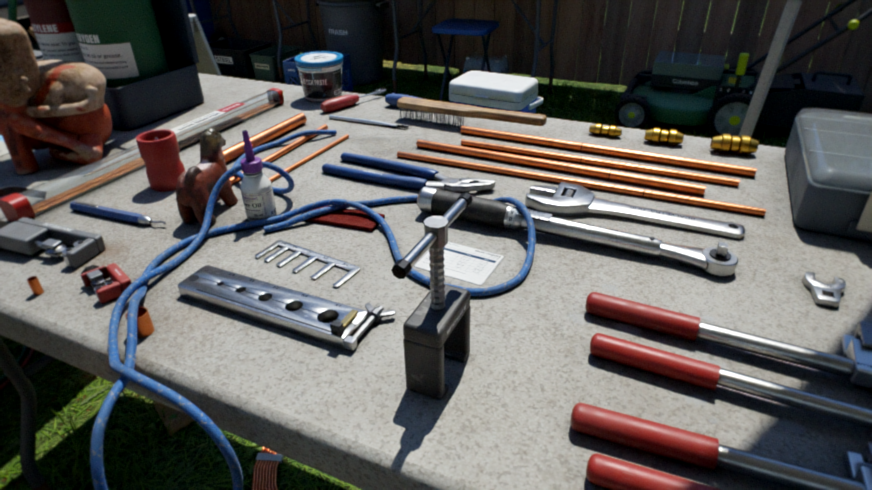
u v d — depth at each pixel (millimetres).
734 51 3265
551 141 882
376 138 934
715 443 380
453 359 483
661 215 672
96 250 634
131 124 979
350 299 560
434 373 431
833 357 450
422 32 4018
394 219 697
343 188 774
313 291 572
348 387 459
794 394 420
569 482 381
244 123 1008
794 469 366
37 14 1033
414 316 427
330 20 3632
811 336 502
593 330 514
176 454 1304
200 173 673
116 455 1287
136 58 989
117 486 1234
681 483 356
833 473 383
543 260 614
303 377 469
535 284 576
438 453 403
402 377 467
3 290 582
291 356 491
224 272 580
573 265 604
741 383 434
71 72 814
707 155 851
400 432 419
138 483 1232
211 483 1237
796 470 365
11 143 808
